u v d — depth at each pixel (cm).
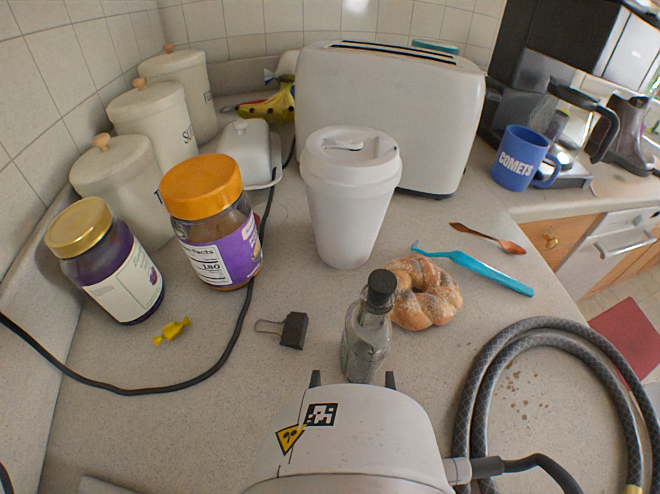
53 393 18.1
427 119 31.0
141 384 21.1
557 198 43.6
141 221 28.2
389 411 9.7
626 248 64.3
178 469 16.8
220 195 20.5
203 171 21.7
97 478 14.9
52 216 22.0
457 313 27.7
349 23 64.9
